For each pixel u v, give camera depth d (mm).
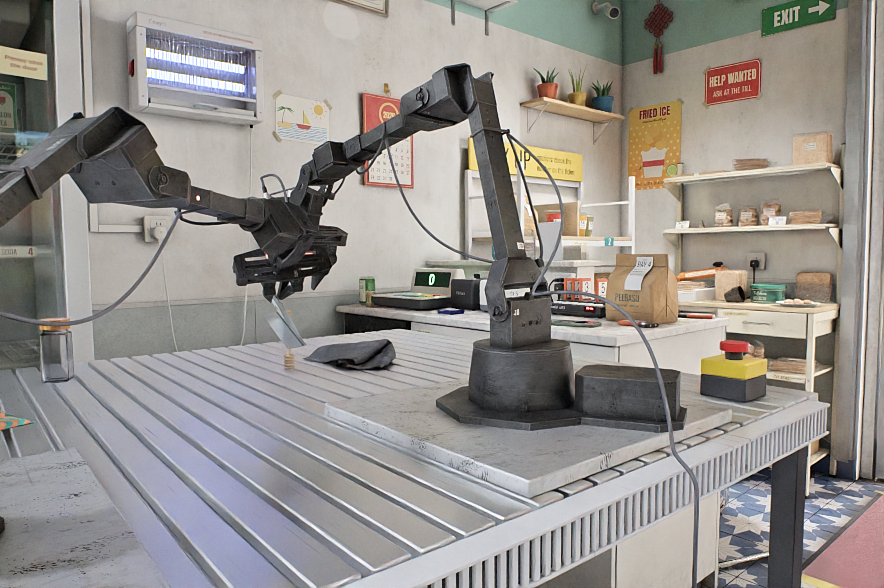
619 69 3745
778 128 3099
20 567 389
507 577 465
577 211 2987
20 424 781
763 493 2784
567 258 2288
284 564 431
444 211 2884
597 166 3643
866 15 2762
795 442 793
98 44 1917
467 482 577
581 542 521
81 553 408
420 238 2798
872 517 2496
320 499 540
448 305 2331
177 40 1971
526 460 587
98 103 1927
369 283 2492
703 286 3171
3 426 772
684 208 3506
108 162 566
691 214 3477
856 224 2797
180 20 2075
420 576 415
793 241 3076
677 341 1727
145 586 367
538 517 506
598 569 1601
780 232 3120
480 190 3029
